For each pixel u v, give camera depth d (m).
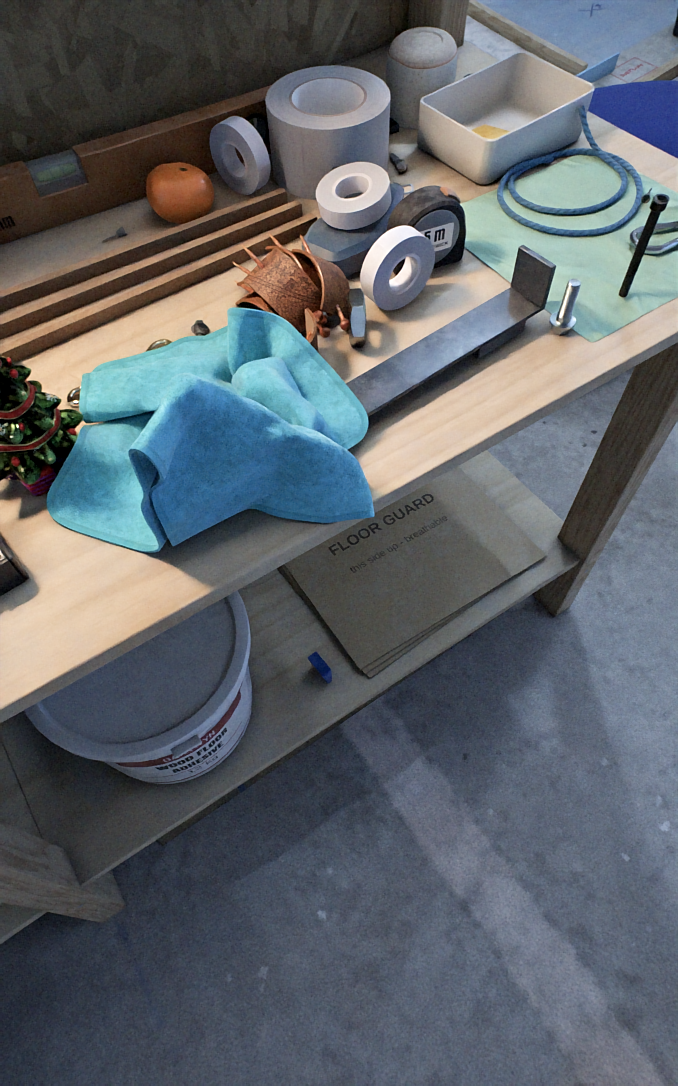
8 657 0.472
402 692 1.327
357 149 0.720
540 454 1.640
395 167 0.794
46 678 0.463
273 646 1.147
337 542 1.246
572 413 1.708
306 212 0.750
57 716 0.838
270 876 1.158
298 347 0.562
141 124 0.848
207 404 0.437
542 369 0.610
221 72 0.859
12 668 0.468
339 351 0.630
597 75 2.570
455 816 1.202
